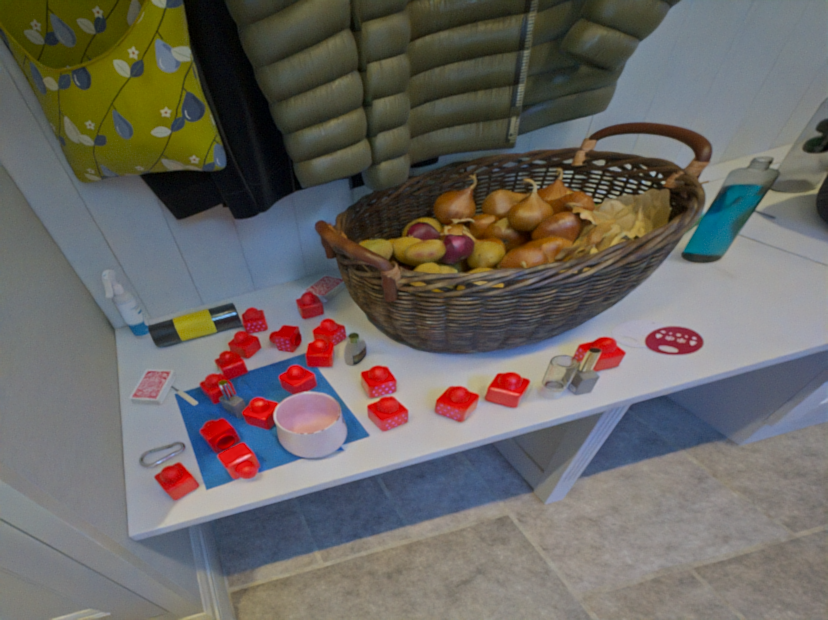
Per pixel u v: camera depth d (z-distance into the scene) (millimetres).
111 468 708
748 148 1086
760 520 933
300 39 582
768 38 894
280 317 991
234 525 1164
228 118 728
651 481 1036
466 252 754
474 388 737
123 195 860
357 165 700
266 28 577
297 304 956
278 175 845
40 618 748
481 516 1054
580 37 698
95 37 639
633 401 677
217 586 976
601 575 917
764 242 858
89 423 695
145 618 829
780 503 949
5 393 493
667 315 770
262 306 1037
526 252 711
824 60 955
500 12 652
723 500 976
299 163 707
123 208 878
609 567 925
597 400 674
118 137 684
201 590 910
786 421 965
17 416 498
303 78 613
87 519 561
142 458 759
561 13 717
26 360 574
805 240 839
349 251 643
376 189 782
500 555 983
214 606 910
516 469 1119
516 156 857
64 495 529
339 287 1011
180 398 859
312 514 1144
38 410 551
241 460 665
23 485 456
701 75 923
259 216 951
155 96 638
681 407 1159
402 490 1143
